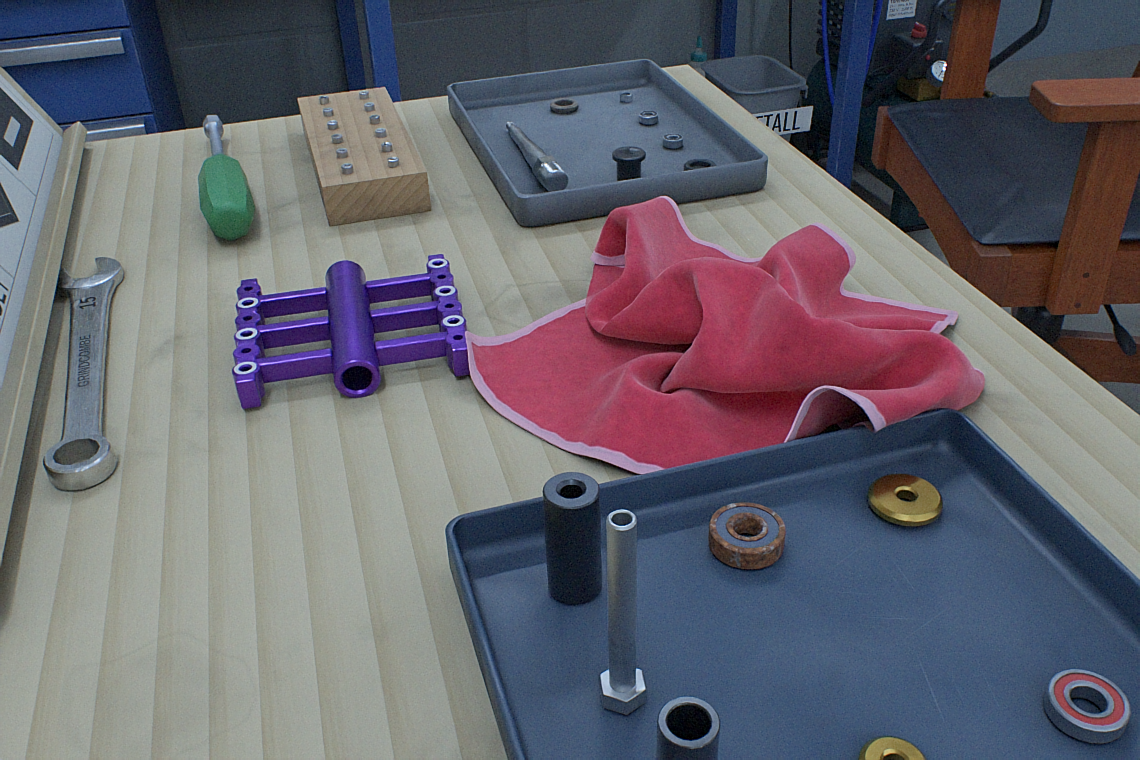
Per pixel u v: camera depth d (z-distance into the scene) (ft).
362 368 1.536
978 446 1.289
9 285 1.663
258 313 1.616
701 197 1.990
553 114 2.374
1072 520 1.152
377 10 5.694
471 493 1.318
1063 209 4.747
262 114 7.925
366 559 1.226
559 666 1.076
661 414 1.366
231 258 1.861
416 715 1.043
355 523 1.278
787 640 1.096
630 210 1.676
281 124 2.398
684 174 1.951
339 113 2.220
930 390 1.298
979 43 5.908
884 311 1.637
